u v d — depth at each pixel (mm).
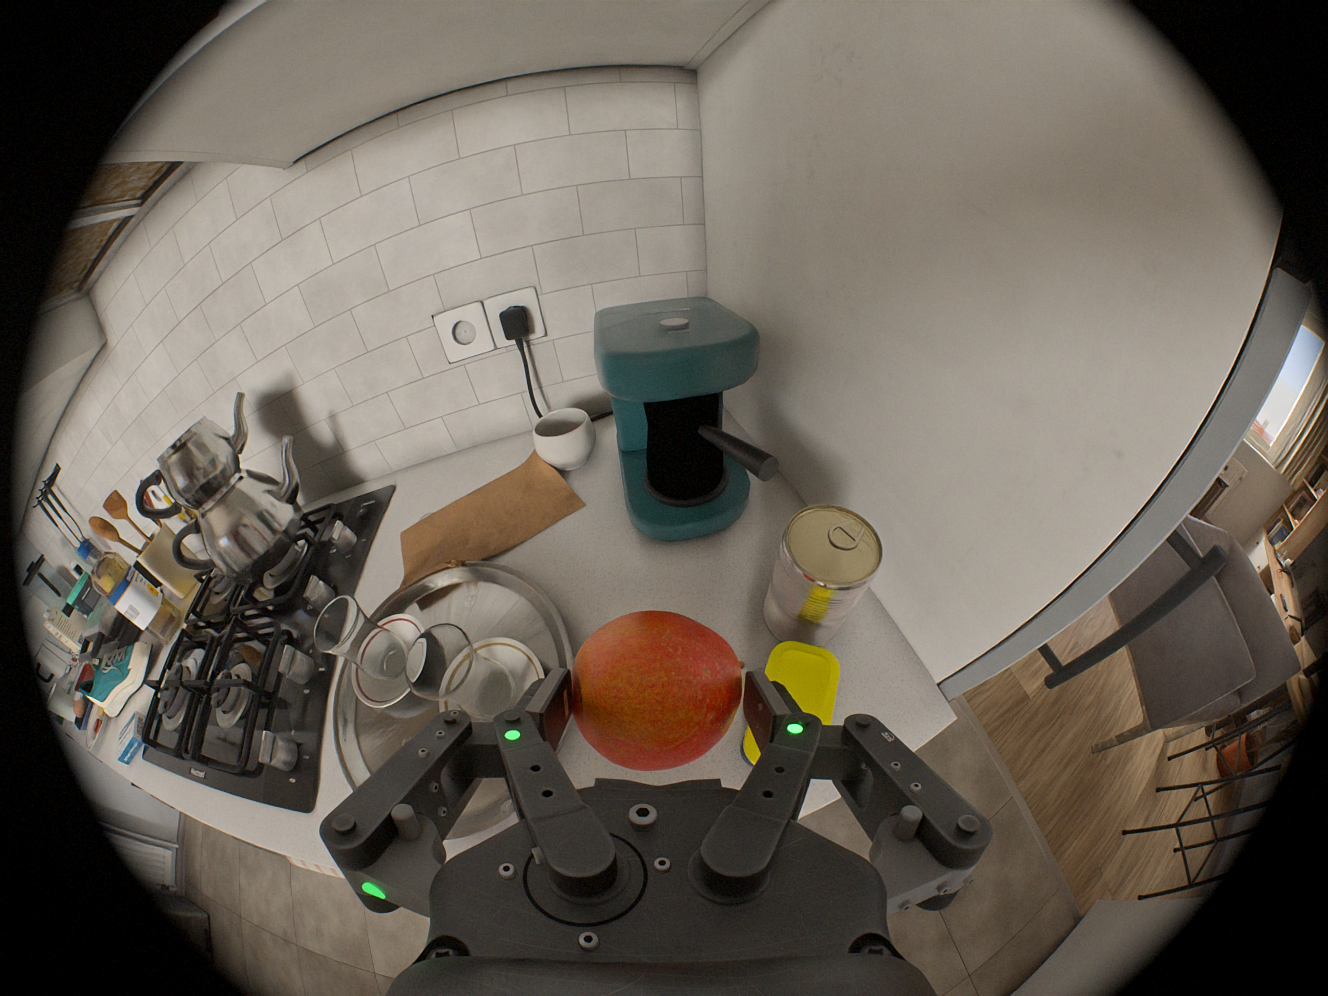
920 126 106
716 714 110
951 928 303
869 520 293
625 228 404
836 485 333
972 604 188
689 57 225
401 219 286
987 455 161
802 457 385
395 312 363
